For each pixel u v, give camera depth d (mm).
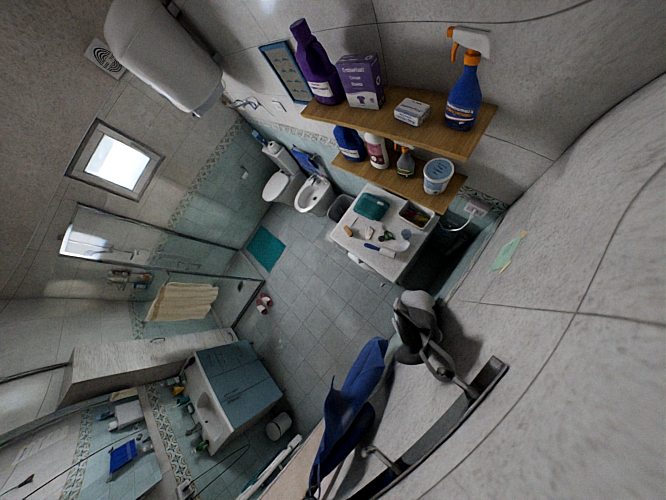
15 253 1049
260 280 2445
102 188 1315
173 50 729
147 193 1612
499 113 403
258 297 2516
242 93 1313
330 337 1957
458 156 407
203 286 1785
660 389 71
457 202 894
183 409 1432
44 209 1054
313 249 2347
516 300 256
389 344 1452
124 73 1019
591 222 167
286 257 2494
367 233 1194
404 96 514
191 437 1273
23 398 869
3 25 745
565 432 85
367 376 556
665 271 90
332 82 547
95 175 1225
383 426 379
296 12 464
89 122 1024
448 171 615
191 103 981
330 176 1930
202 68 879
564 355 119
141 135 1334
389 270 1081
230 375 1674
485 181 648
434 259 1739
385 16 357
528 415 115
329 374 1852
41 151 929
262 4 482
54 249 1195
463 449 150
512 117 386
